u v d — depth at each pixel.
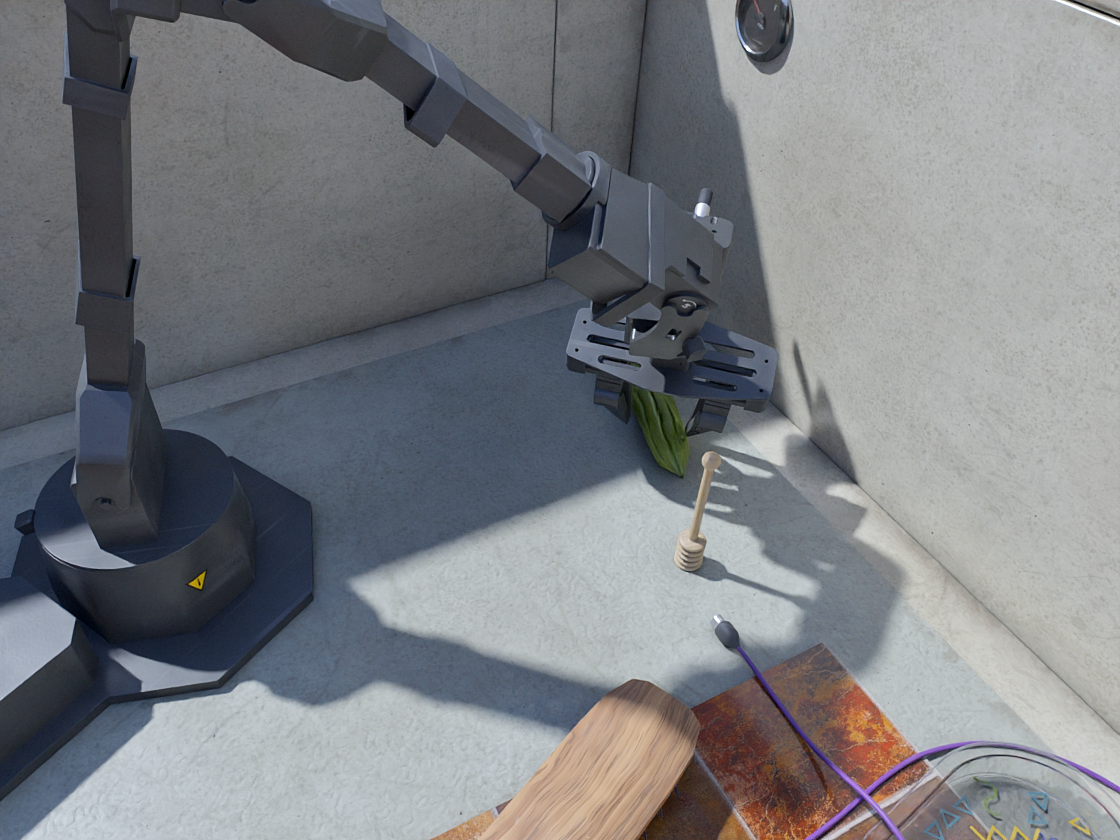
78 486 0.512
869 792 0.542
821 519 0.705
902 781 0.550
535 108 0.800
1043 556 0.593
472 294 0.899
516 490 0.717
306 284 0.801
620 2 0.774
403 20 0.695
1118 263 0.489
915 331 0.632
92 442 0.502
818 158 0.663
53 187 0.650
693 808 0.534
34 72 0.599
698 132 0.780
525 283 0.923
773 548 0.683
